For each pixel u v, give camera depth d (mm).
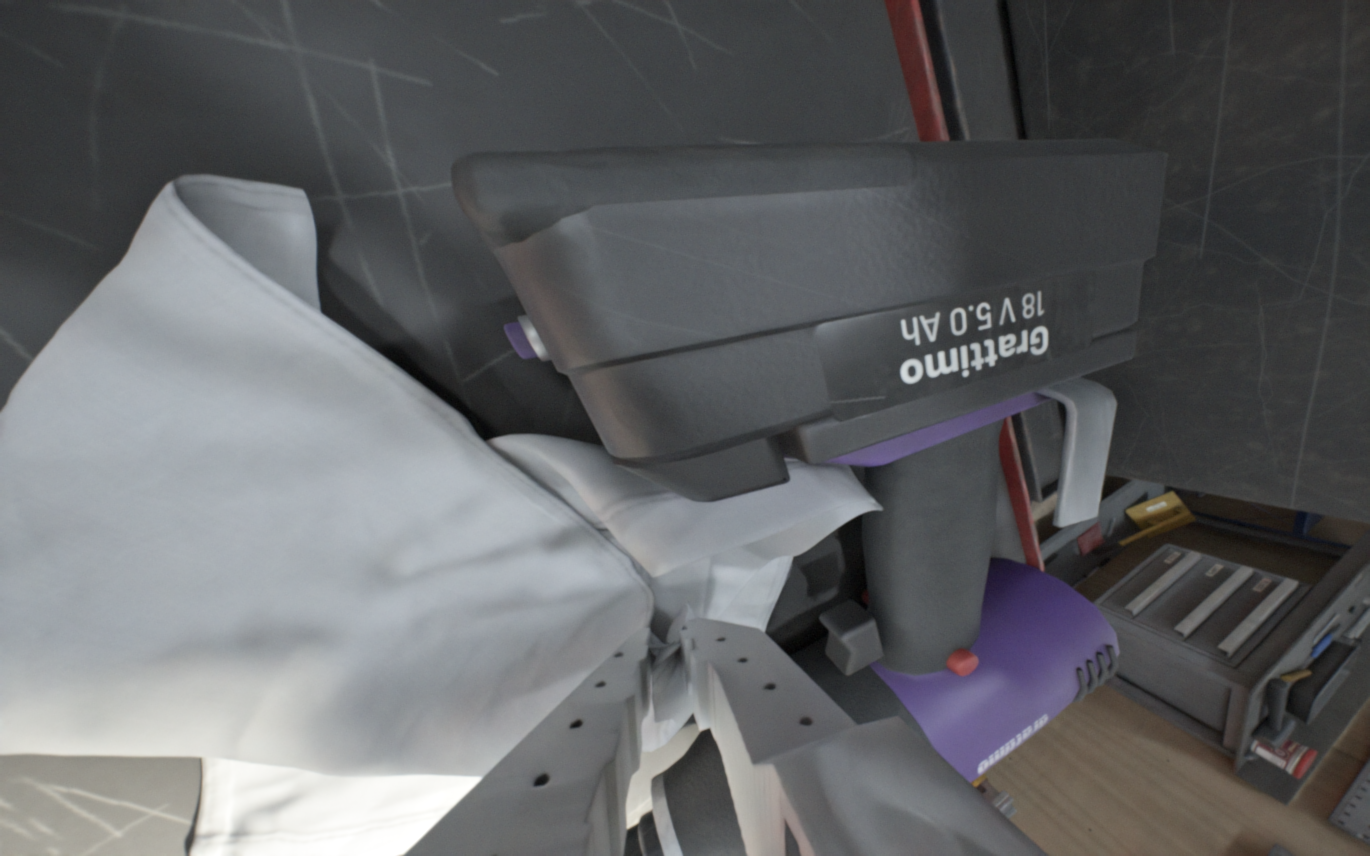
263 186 75
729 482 67
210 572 82
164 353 71
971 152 61
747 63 111
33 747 74
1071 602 160
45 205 72
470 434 98
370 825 114
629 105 103
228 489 81
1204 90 140
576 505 120
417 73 86
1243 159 143
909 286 61
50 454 69
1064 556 1864
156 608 78
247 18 75
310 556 89
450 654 105
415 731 92
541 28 92
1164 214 168
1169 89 146
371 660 101
